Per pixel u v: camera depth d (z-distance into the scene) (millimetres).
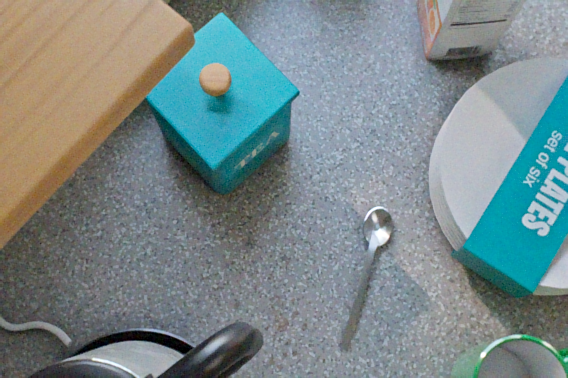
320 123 742
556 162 665
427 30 734
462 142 676
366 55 759
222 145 611
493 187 675
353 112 745
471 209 662
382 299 701
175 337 668
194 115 617
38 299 697
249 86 624
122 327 692
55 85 333
